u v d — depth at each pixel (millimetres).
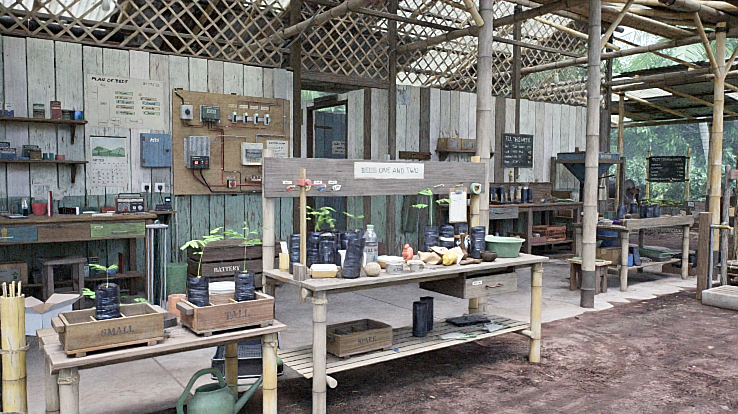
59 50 4780
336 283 2503
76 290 4580
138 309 2276
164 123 5307
